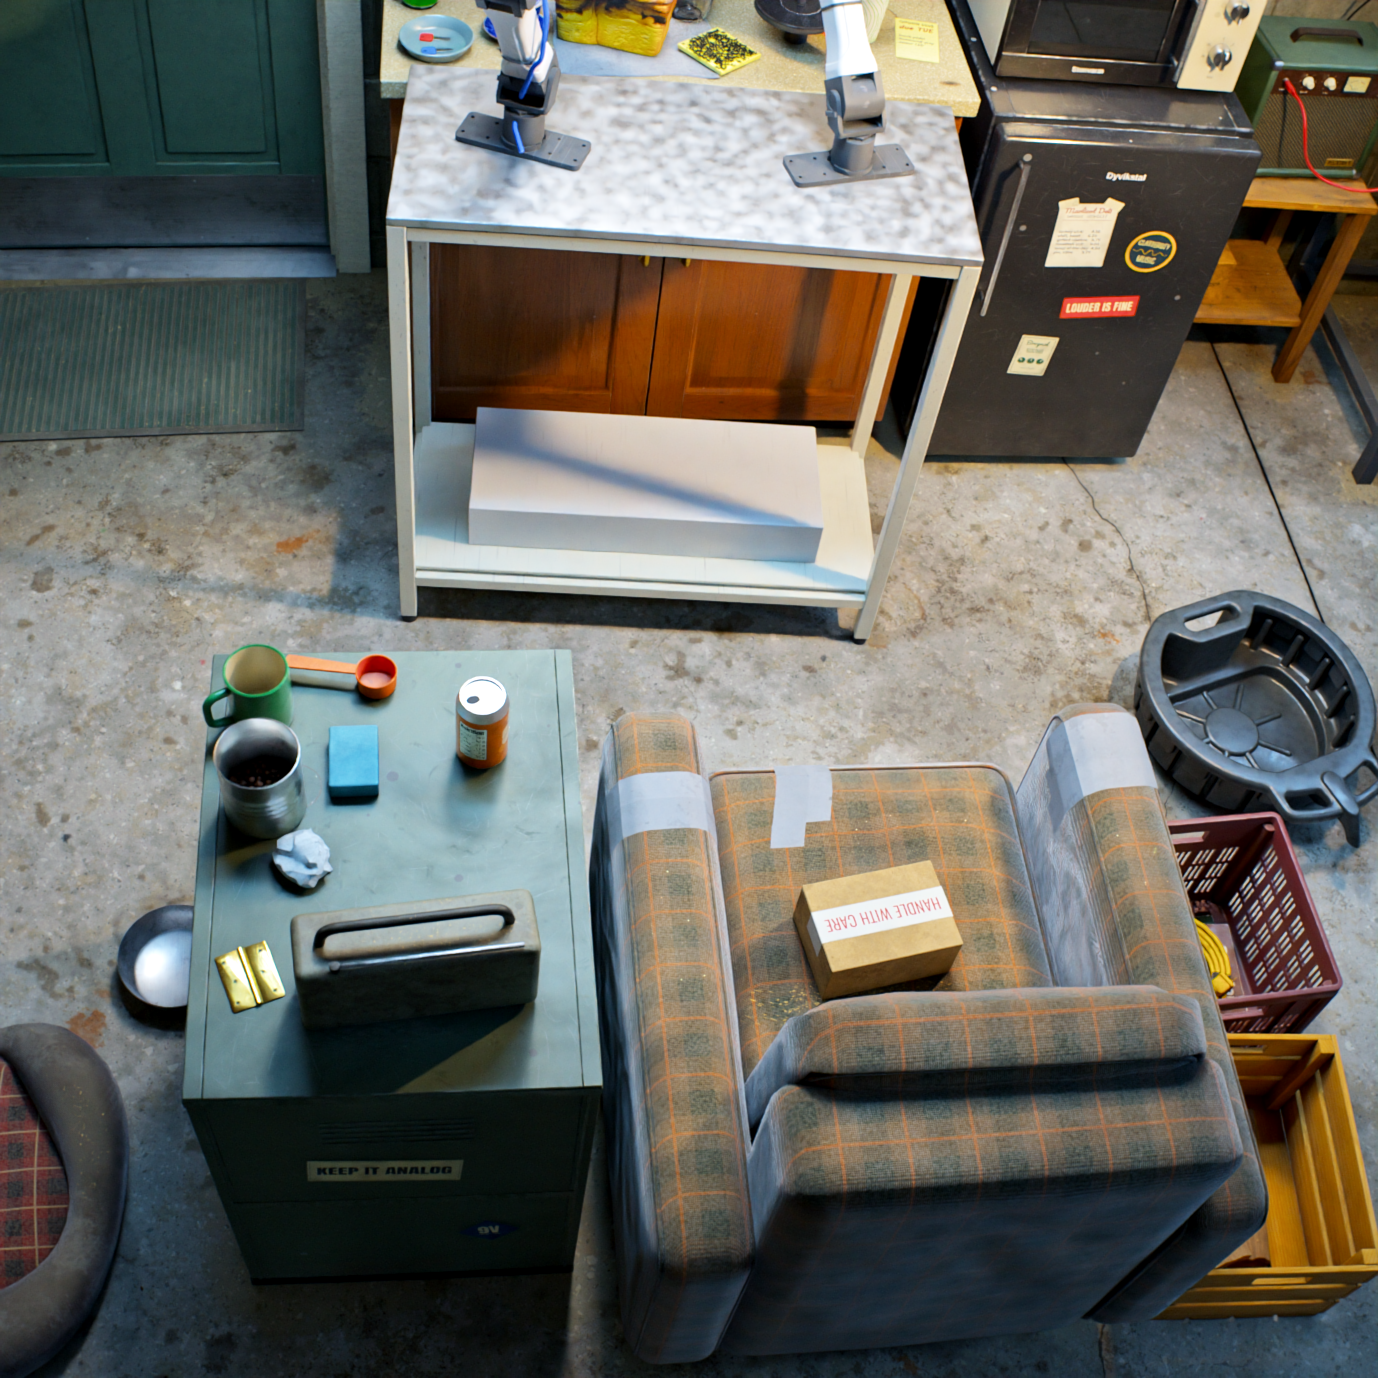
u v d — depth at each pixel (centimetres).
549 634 317.5
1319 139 335.1
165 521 324.1
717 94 266.4
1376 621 341.8
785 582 311.3
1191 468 362.3
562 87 263.3
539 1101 192.6
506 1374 237.4
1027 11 283.2
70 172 350.0
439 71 262.9
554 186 248.1
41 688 298.5
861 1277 198.4
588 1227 251.8
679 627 321.6
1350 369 365.9
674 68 276.1
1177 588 341.0
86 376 344.3
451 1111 192.9
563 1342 241.1
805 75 279.1
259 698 205.7
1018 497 351.3
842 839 246.2
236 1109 187.5
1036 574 339.1
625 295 312.2
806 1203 177.9
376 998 186.0
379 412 346.9
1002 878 245.3
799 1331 216.3
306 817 207.2
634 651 317.2
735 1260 192.7
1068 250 307.5
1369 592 346.4
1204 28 288.3
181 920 272.2
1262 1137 269.8
